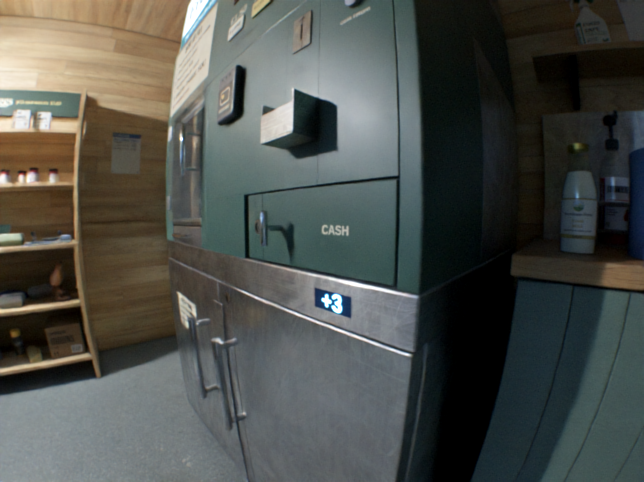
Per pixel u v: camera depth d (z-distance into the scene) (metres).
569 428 0.330
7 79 0.921
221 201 0.605
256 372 0.557
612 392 0.287
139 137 1.700
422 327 0.300
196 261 0.758
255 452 0.630
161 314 1.938
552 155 0.727
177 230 0.891
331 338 0.384
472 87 0.400
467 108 0.377
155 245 1.881
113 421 0.960
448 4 0.329
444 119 0.307
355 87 0.319
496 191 0.544
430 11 0.279
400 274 0.299
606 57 0.470
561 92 0.686
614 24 0.496
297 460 0.487
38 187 1.131
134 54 1.541
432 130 0.282
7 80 0.923
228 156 0.569
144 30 1.508
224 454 0.912
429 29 0.275
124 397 1.154
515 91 0.794
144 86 1.655
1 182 0.950
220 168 0.601
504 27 0.765
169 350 1.748
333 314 0.377
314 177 0.383
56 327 1.130
